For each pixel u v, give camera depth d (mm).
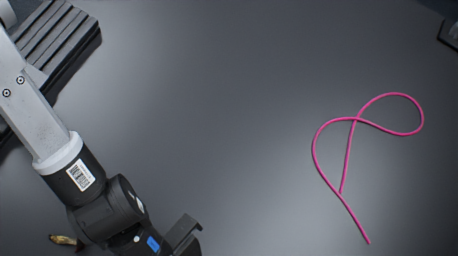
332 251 741
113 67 882
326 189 790
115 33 915
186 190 783
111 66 883
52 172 454
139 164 801
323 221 764
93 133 822
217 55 901
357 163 812
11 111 433
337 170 806
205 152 814
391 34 939
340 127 842
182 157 809
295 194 785
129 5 946
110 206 482
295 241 748
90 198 479
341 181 797
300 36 927
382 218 767
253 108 854
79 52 884
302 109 856
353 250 742
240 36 922
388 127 845
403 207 776
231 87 872
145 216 521
